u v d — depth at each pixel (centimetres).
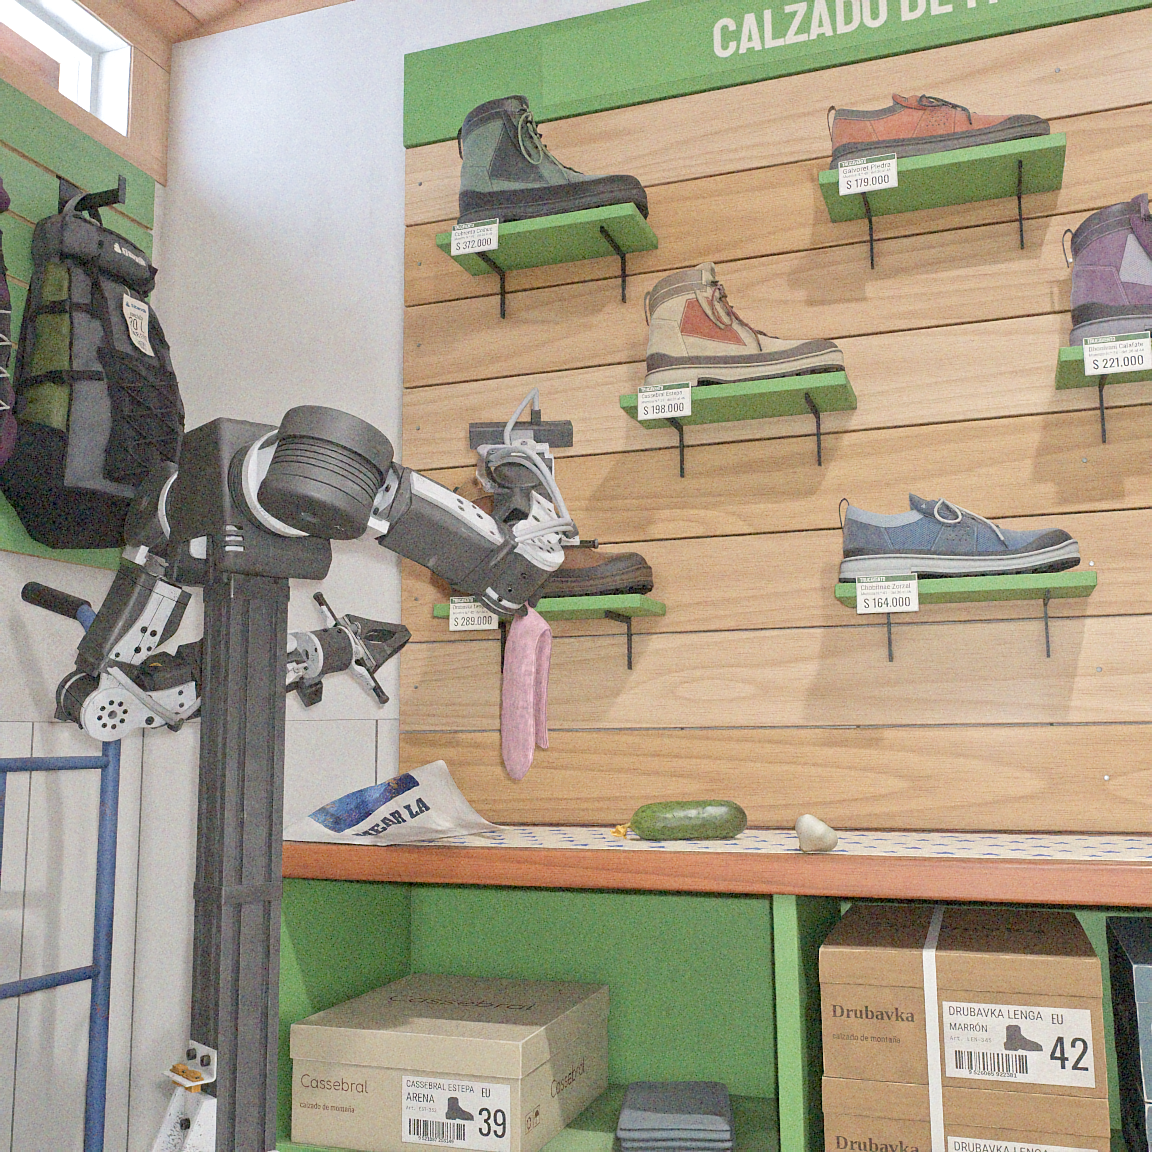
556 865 135.6
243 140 213.4
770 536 170.5
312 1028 145.6
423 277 194.9
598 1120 151.9
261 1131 111.6
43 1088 179.4
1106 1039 148.5
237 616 114.7
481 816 179.8
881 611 150.4
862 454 167.6
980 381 163.5
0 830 150.5
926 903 157.4
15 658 178.8
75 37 208.2
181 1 212.6
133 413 176.8
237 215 211.8
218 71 217.3
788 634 167.9
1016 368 162.1
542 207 176.0
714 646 171.2
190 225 215.0
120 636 126.1
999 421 162.0
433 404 191.3
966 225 166.9
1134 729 151.8
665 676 173.0
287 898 150.8
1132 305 149.0
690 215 180.7
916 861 123.0
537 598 148.9
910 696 161.4
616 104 186.6
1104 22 164.0
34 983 152.7
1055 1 165.9
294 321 204.9
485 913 177.6
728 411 168.8
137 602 126.6
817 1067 134.9
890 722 161.8
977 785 157.1
